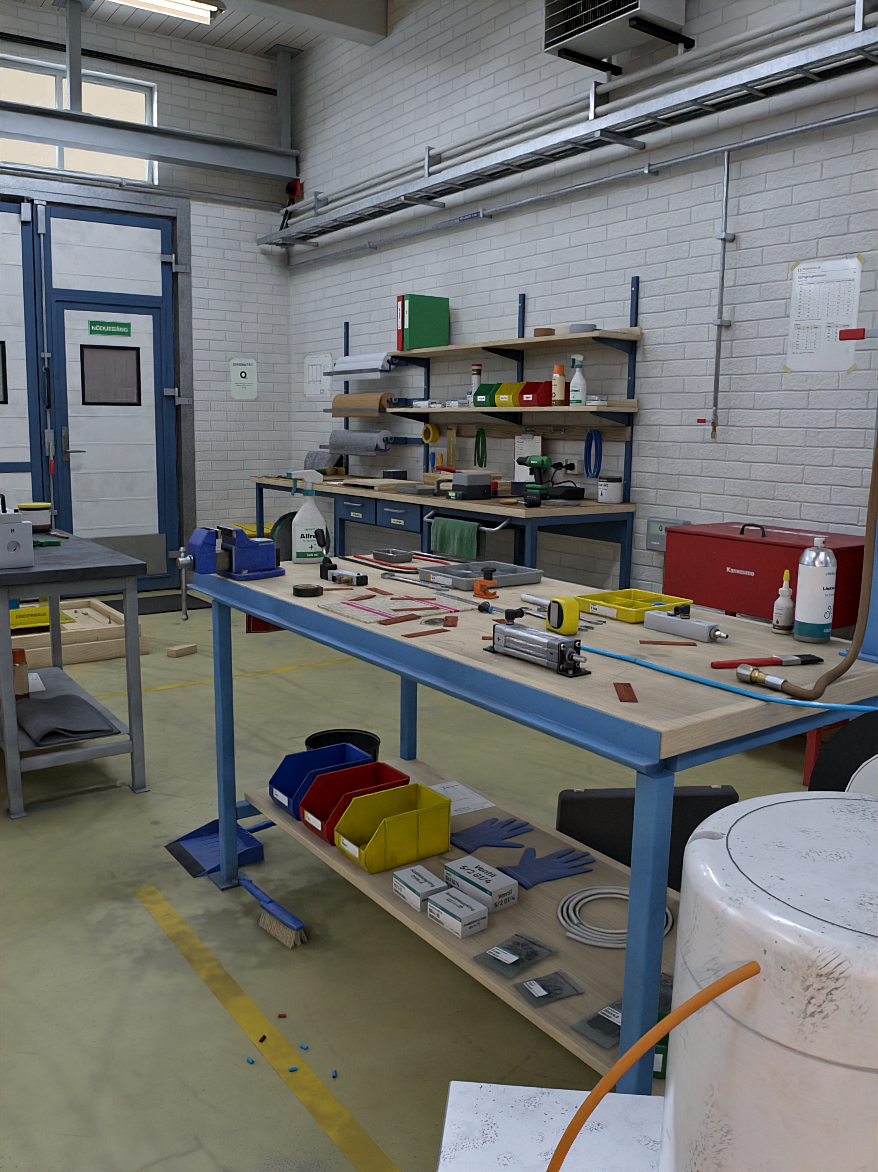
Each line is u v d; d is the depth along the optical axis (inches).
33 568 116.46
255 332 283.64
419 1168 62.31
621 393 181.17
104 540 266.18
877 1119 11.33
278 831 115.62
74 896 98.29
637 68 170.29
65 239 248.45
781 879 13.24
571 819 96.01
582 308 187.62
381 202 221.70
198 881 102.39
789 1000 11.86
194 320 272.17
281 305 287.24
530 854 88.75
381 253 245.09
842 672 57.09
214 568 89.73
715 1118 13.05
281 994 82.03
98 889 99.97
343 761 104.68
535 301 198.68
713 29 156.01
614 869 86.20
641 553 180.58
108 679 182.59
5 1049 73.29
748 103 152.05
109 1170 61.29
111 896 98.55
